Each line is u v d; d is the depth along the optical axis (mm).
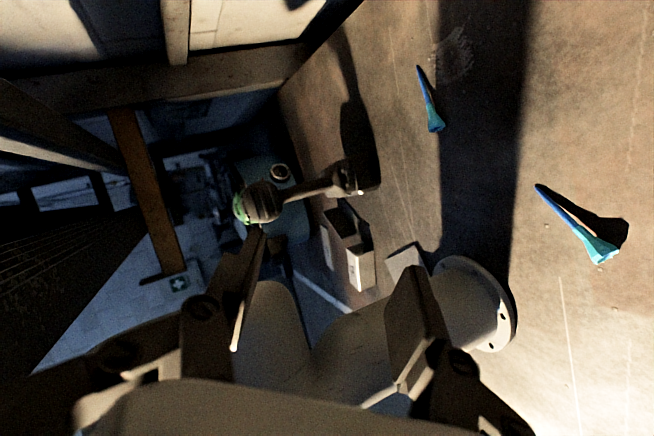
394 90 459
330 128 665
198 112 1205
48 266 232
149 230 739
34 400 77
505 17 296
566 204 297
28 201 1636
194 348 89
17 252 226
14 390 78
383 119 501
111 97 687
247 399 75
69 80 660
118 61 701
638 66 227
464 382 102
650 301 261
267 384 305
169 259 758
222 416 70
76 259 274
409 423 80
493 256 389
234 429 68
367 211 630
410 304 131
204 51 761
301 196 529
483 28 318
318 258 982
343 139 631
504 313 385
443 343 113
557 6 258
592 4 239
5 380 147
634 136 240
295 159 906
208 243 5026
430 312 121
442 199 437
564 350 342
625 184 253
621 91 239
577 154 277
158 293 4824
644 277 260
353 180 545
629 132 242
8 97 244
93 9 501
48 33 535
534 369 384
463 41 341
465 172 389
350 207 687
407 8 395
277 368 308
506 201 351
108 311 4610
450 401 96
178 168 3305
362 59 503
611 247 265
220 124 1769
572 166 283
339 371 336
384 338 354
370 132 542
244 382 304
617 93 241
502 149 337
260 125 1120
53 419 75
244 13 630
